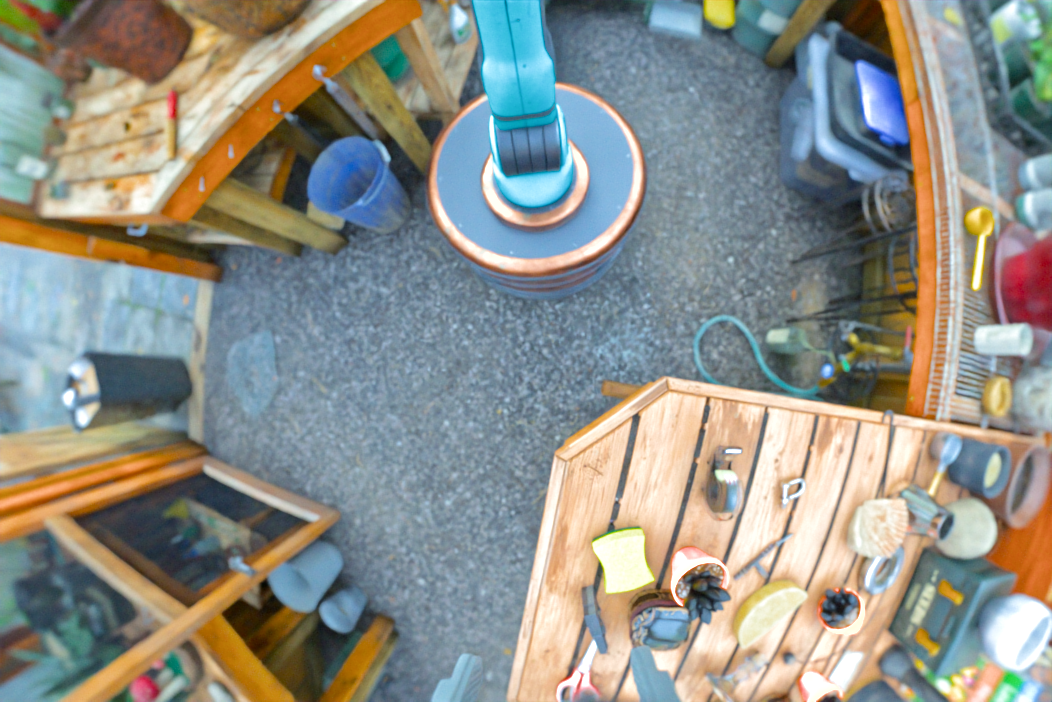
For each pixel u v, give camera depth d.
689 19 1.186
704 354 1.222
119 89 0.475
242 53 0.461
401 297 1.253
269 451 1.281
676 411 0.427
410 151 1.028
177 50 0.442
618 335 1.231
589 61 1.215
